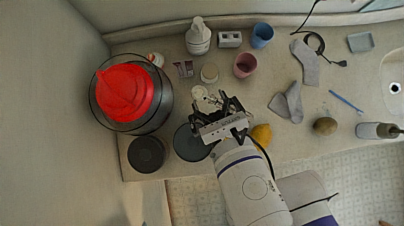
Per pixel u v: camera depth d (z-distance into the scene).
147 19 0.553
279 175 1.411
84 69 0.472
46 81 0.323
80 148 0.422
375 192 1.402
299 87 0.631
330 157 1.413
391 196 1.400
